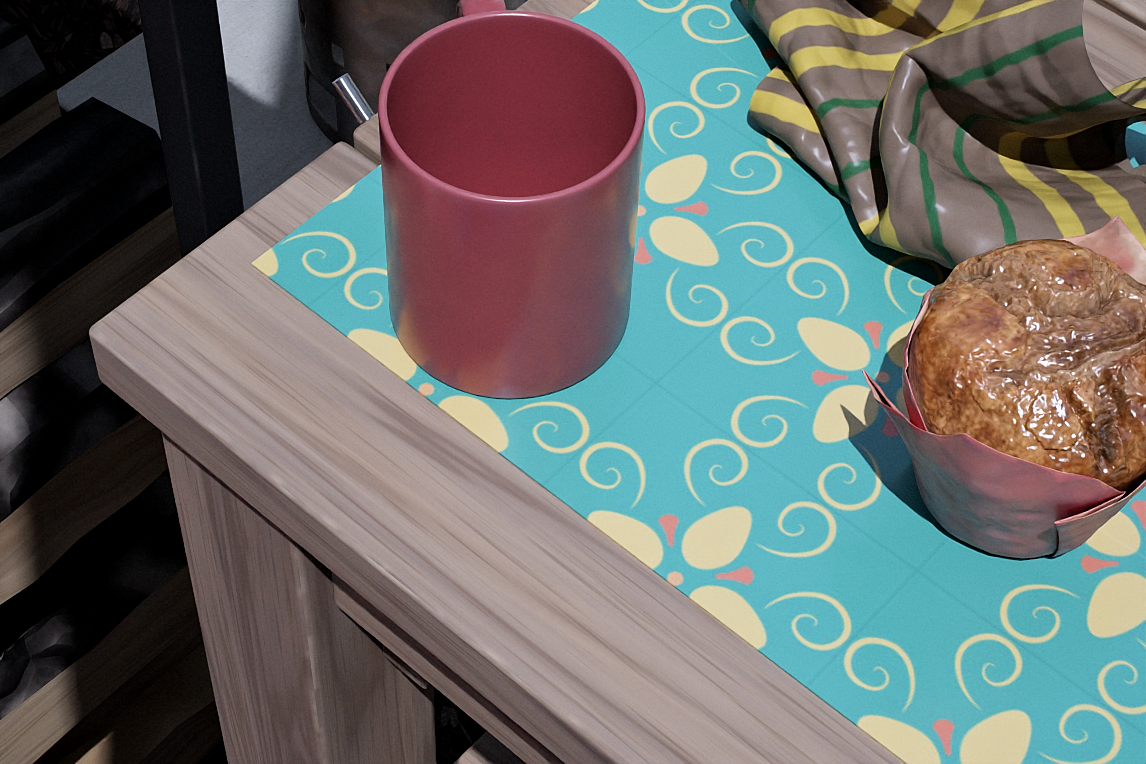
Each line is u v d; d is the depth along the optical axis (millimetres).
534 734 679
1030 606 681
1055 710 660
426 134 718
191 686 1354
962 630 675
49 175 1091
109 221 1096
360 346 735
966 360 636
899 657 669
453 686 768
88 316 1109
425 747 960
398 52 1700
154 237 1116
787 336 743
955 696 662
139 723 1336
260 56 1880
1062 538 660
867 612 678
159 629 1255
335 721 867
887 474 710
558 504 700
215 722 1381
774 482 707
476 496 701
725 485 705
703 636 673
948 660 669
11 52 1144
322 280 751
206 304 745
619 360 734
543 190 755
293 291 748
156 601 1242
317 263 756
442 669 766
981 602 682
